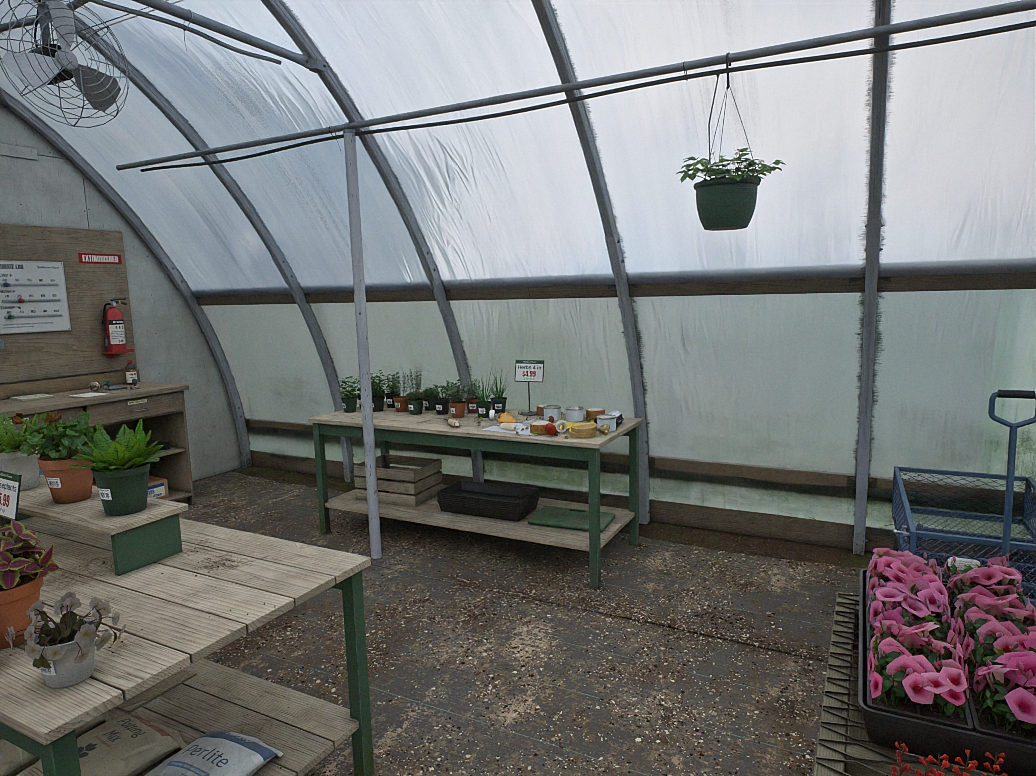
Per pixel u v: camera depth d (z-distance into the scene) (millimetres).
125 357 4941
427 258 4089
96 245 4722
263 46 2961
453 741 2226
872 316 3196
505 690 2504
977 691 947
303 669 2680
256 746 1848
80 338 4655
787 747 2156
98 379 4754
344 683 2575
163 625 1607
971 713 953
